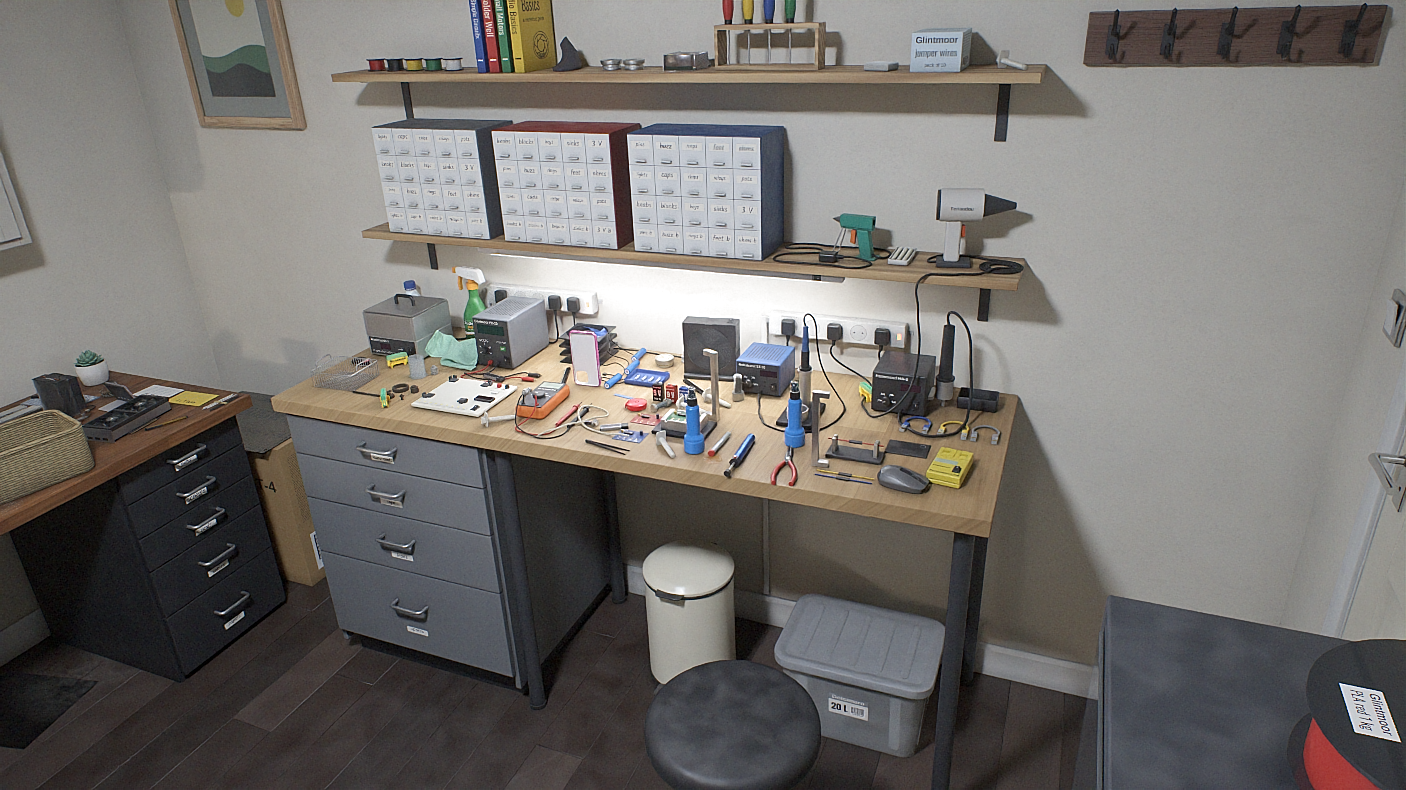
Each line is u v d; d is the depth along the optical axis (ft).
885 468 5.994
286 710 8.237
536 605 8.165
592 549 9.068
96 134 9.201
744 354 7.421
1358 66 5.571
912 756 7.484
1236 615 7.240
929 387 6.960
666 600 7.776
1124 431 7.004
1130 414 6.936
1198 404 6.716
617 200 7.298
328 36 8.388
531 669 7.946
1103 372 6.889
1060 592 7.756
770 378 7.265
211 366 10.793
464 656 8.137
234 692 8.479
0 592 8.890
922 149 6.755
